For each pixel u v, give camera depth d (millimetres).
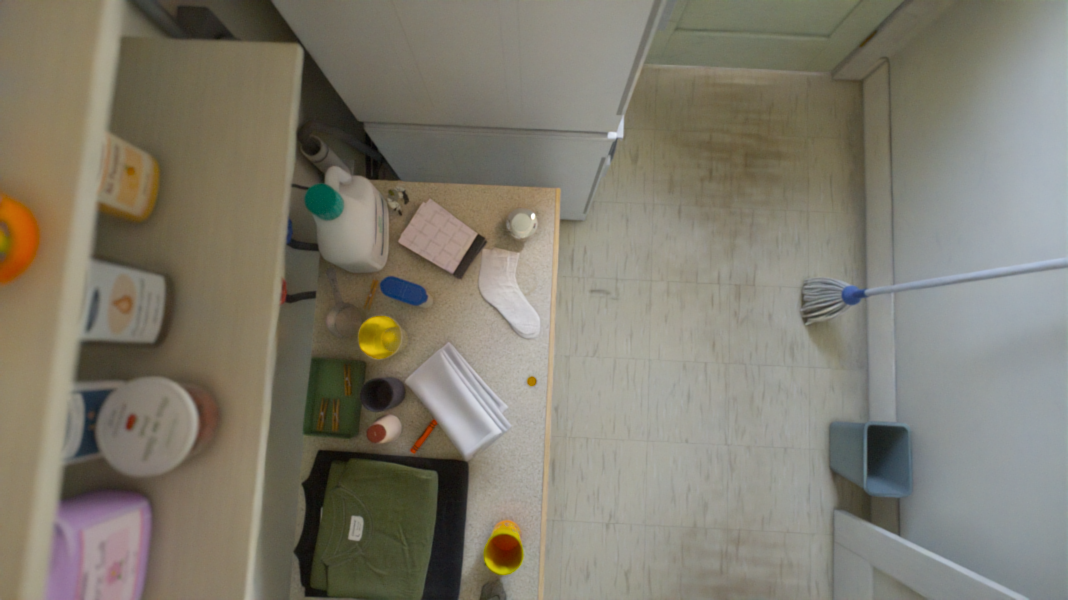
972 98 1760
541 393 1325
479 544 1290
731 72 2348
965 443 1728
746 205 2289
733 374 2219
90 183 433
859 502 2167
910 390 1989
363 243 1190
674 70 2350
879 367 2143
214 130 770
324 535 1257
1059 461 1420
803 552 2149
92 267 606
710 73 2348
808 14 1991
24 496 399
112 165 674
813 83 2342
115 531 650
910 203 2033
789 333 2235
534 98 1239
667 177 2302
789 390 2212
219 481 721
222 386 734
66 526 593
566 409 2208
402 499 1259
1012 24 1620
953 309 1802
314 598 1279
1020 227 1564
